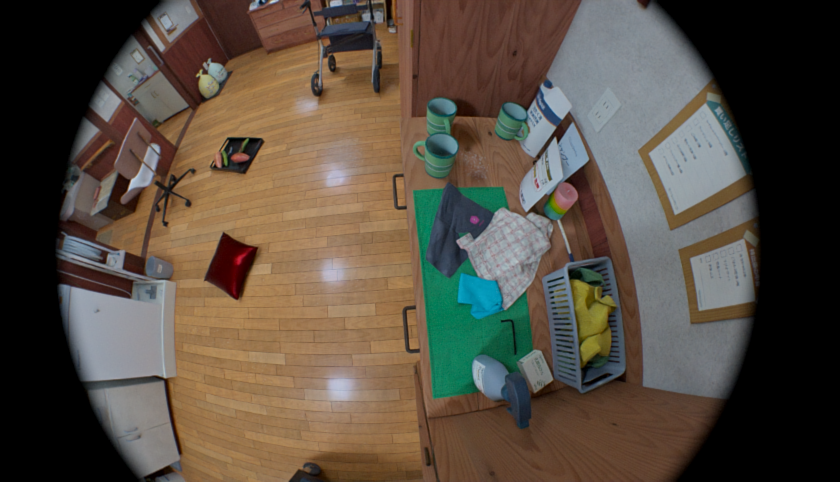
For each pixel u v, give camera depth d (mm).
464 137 708
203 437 1041
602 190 482
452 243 601
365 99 1839
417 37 503
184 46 1368
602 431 250
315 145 1693
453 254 597
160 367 1038
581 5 311
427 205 637
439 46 534
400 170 1615
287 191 1579
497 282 562
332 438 1131
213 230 1501
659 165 295
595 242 545
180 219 1537
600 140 463
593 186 514
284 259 1439
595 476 158
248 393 1186
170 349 1178
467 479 241
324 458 1085
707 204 195
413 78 653
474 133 714
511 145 704
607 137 435
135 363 816
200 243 1472
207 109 1959
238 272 1325
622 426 234
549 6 352
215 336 1282
